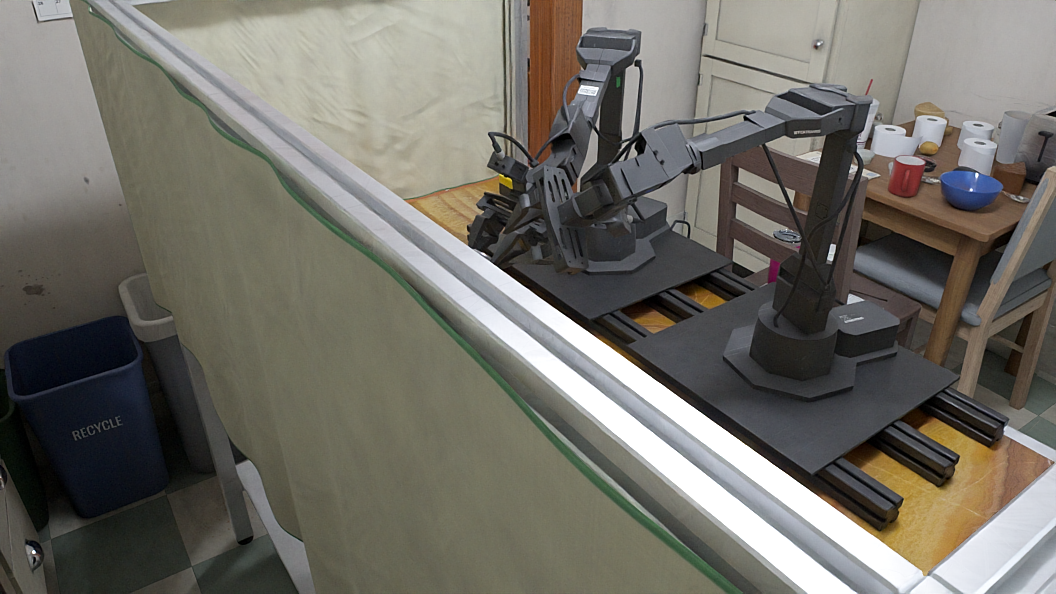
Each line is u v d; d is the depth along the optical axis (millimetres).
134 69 931
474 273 422
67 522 2102
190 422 2147
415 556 567
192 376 1744
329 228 478
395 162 1902
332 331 541
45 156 1932
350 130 1796
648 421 325
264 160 587
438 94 1886
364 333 491
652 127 969
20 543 1643
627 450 299
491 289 409
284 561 1698
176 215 983
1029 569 256
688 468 288
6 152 1880
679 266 1547
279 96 1659
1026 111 2456
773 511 276
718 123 3010
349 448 601
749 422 1131
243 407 1034
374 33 1726
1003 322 2190
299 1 1600
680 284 1492
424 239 463
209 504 2161
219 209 772
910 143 2353
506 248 1127
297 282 599
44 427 1912
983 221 1985
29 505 2014
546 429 309
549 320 378
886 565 248
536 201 1054
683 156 970
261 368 861
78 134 1953
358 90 1760
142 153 1138
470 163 2021
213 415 1817
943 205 2073
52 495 2191
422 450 477
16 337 2075
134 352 2141
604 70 1309
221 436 1854
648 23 2838
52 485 2225
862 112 1004
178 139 863
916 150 2444
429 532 522
